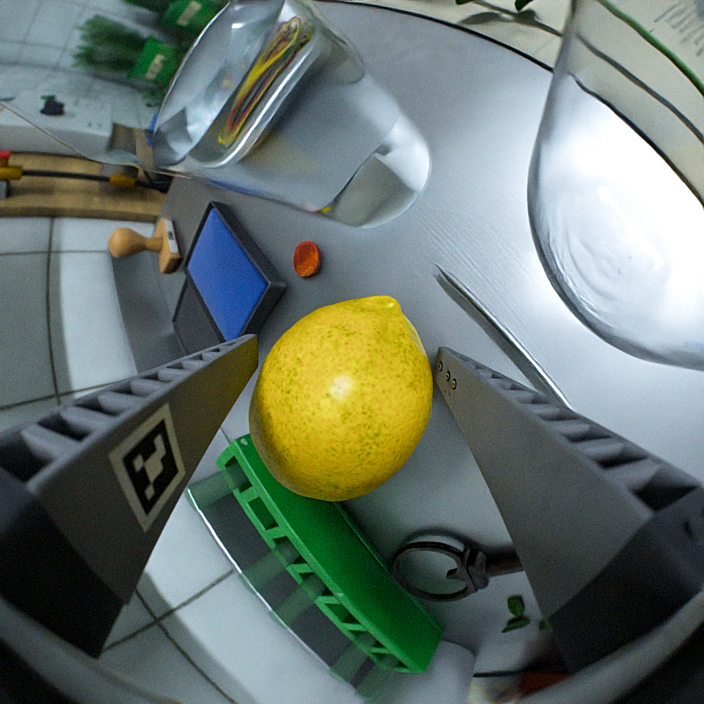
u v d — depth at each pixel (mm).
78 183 249
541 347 104
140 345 231
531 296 104
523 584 115
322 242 155
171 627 114
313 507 162
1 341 124
